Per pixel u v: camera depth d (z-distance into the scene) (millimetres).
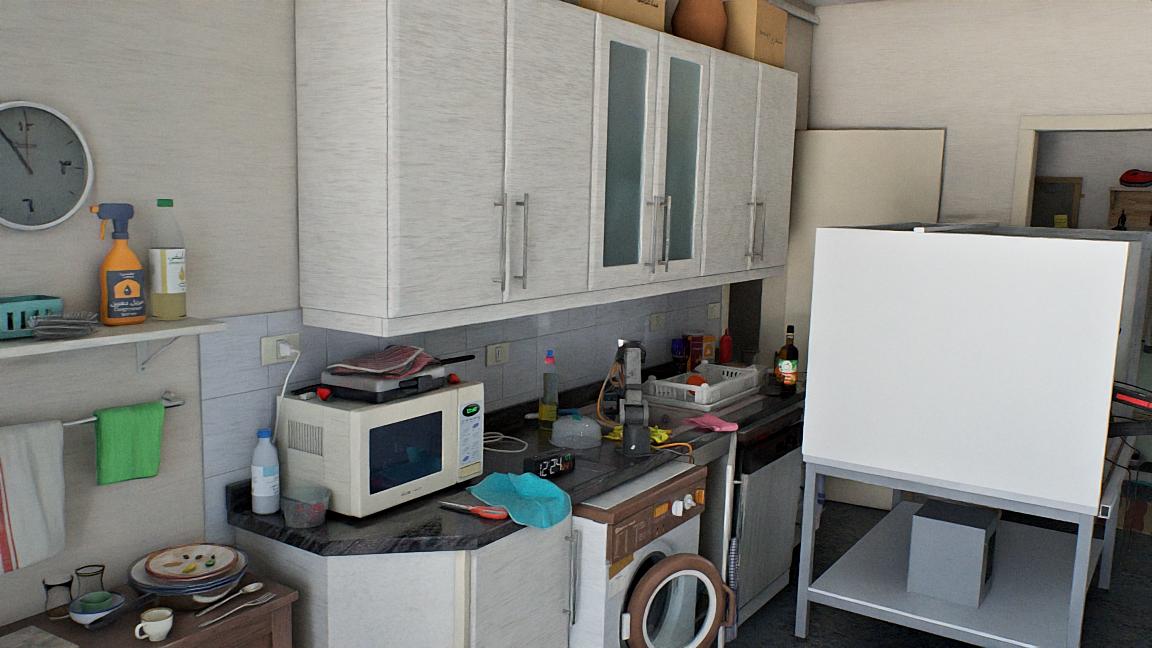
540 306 2982
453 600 2405
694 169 3711
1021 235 4382
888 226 4167
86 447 2163
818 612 4065
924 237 3341
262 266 2508
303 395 2498
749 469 3675
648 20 3398
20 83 1963
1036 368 3189
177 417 2347
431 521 2441
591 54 3028
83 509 2173
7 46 1935
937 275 3331
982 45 5007
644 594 2841
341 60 2422
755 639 3804
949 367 3343
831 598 3697
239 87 2392
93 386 2161
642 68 3310
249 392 2507
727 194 3959
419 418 2571
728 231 4005
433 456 2635
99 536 2212
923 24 5157
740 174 4043
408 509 2526
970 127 5084
